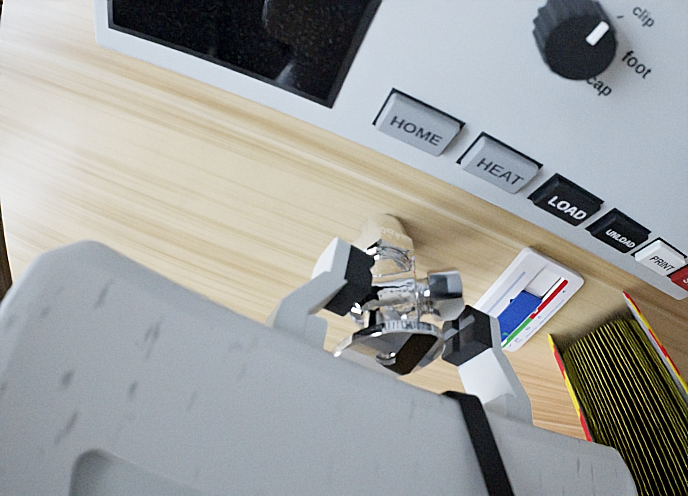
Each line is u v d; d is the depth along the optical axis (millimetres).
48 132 153
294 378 78
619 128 103
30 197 173
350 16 93
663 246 136
